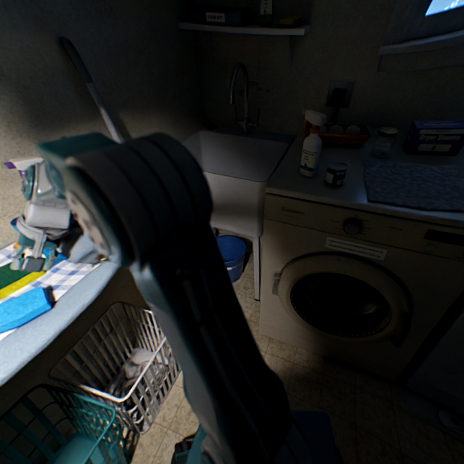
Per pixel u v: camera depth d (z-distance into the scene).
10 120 0.834
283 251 1.142
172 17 1.335
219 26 1.315
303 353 1.531
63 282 0.757
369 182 0.989
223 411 0.278
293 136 1.601
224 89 1.620
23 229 0.523
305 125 0.965
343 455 1.230
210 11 1.309
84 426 1.207
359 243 0.990
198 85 1.633
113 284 1.325
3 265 0.765
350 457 1.228
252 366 0.299
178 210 0.221
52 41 0.902
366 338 1.212
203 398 0.297
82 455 1.256
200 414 0.314
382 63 1.301
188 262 0.240
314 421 0.567
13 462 1.173
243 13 1.280
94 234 0.224
